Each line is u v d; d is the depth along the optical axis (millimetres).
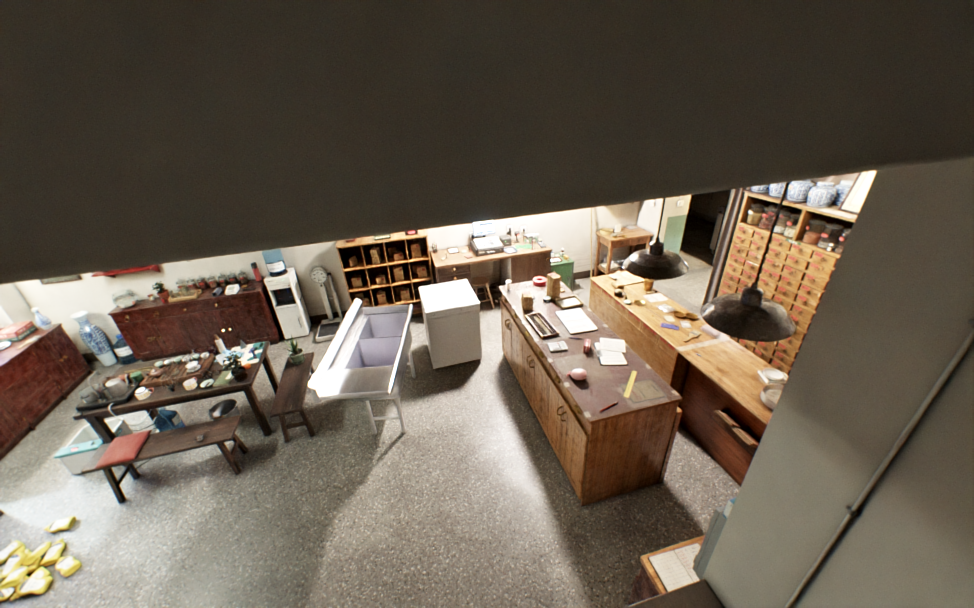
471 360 4577
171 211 94
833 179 3455
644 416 2650
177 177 91
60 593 2629
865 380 546
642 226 6177
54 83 79
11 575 2617
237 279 5052
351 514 3017
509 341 4276
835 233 3451
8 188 84
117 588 2637
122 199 91
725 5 105
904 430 504
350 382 3139
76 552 2872
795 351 3580
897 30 122
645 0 99
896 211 481
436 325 4223
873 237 509
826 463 619
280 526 2963
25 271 92
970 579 470
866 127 136
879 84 129
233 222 99
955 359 445
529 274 5581
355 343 3643
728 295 1848
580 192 120
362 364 3795
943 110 141
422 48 92
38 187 86
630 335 3967
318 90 91
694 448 3383
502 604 2430
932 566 505
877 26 119
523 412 3877
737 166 130
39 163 84
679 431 3557
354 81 92
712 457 3289
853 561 603
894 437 523
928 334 471
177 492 3280
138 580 2675
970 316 433
